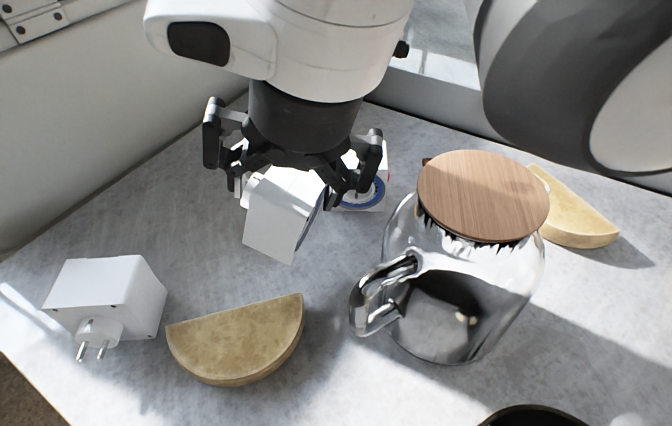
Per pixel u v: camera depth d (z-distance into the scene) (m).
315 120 0.220
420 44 0.816
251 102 0.238
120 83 0.526
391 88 0.636
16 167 0.459
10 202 0.470
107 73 0.504
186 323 0.361
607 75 0.089
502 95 0.115
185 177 0.549
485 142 0.583
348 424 0.327
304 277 0.429
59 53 0.446
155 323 0.383
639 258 0.432
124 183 0.544
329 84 0.188
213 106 0.267
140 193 0.529
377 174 0.443
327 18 0.157
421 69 0.743
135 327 0.363
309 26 0.161
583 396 0.336
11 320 0.403
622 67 0.086
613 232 0.421
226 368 0.335
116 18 0.485
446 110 0.606
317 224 0.481
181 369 0.363
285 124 0.225
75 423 0.333
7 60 0.409
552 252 0.442
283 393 0.345
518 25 0.098
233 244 0.463
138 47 0.526
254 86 0.222
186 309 0.406
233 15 0.169
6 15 0.399
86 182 0.545
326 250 0.453
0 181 0.451
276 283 0.424
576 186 0.513
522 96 0.109
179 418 0.334
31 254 0.462
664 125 0.095
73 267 0.355
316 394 0.344
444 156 0.285
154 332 0.380
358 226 0.477
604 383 0.343
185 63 0.603
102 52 0.488
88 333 0.333
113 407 0.341
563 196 0.461
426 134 0.601
